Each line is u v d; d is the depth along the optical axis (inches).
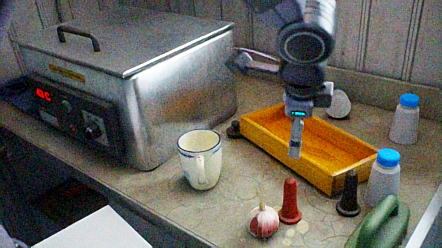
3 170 57.14
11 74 54.33
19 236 61.98
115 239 31.56
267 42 50.24
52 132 44.65
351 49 43.67
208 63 38.94
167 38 37.94
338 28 43.56
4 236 18.07
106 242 31.37
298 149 21.99
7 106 51.22
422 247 28.02
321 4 15.93
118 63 33.43
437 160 35.16
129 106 33.68
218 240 29.30
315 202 31.88
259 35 50.54
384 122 41.05
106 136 36.28
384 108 43.31
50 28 43.96
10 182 58.44
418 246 27.30
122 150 36.74
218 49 39.52
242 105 46.53
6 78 53.96
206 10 54.25
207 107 40.70
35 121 47.17
